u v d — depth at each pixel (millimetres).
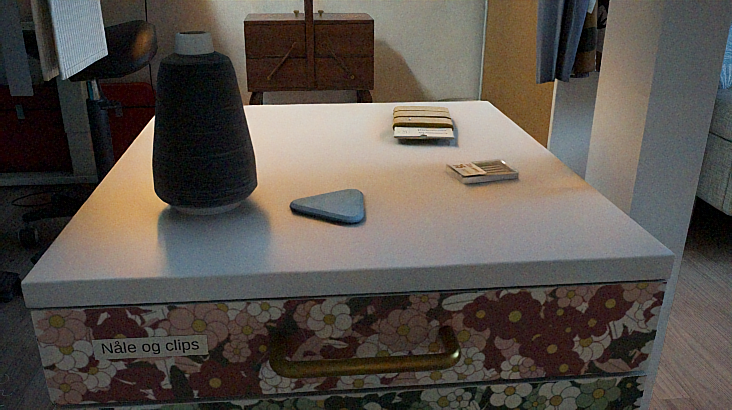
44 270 345
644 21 447
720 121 1651
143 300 343
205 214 416
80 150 2259
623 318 380
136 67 1527
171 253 365
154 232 391
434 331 370
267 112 670
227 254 364
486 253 367
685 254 1806
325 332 363
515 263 357
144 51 1543
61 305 340
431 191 458
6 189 2262
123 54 1525
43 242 1861
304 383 375
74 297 339
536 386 393
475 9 2341
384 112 672
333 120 641
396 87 2422
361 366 336
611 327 382
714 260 1772
